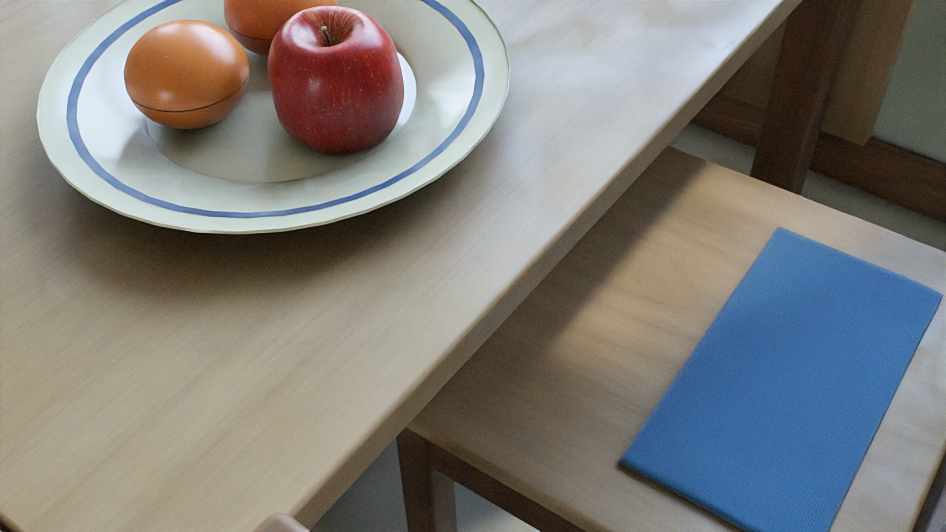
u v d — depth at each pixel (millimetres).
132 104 538
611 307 845
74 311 450
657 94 553
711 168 965
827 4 934
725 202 932
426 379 424
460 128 506
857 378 783
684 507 713
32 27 611
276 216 463
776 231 896
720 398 771
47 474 391
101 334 440
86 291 458
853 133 1112
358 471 408
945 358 801
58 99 527
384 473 1259
